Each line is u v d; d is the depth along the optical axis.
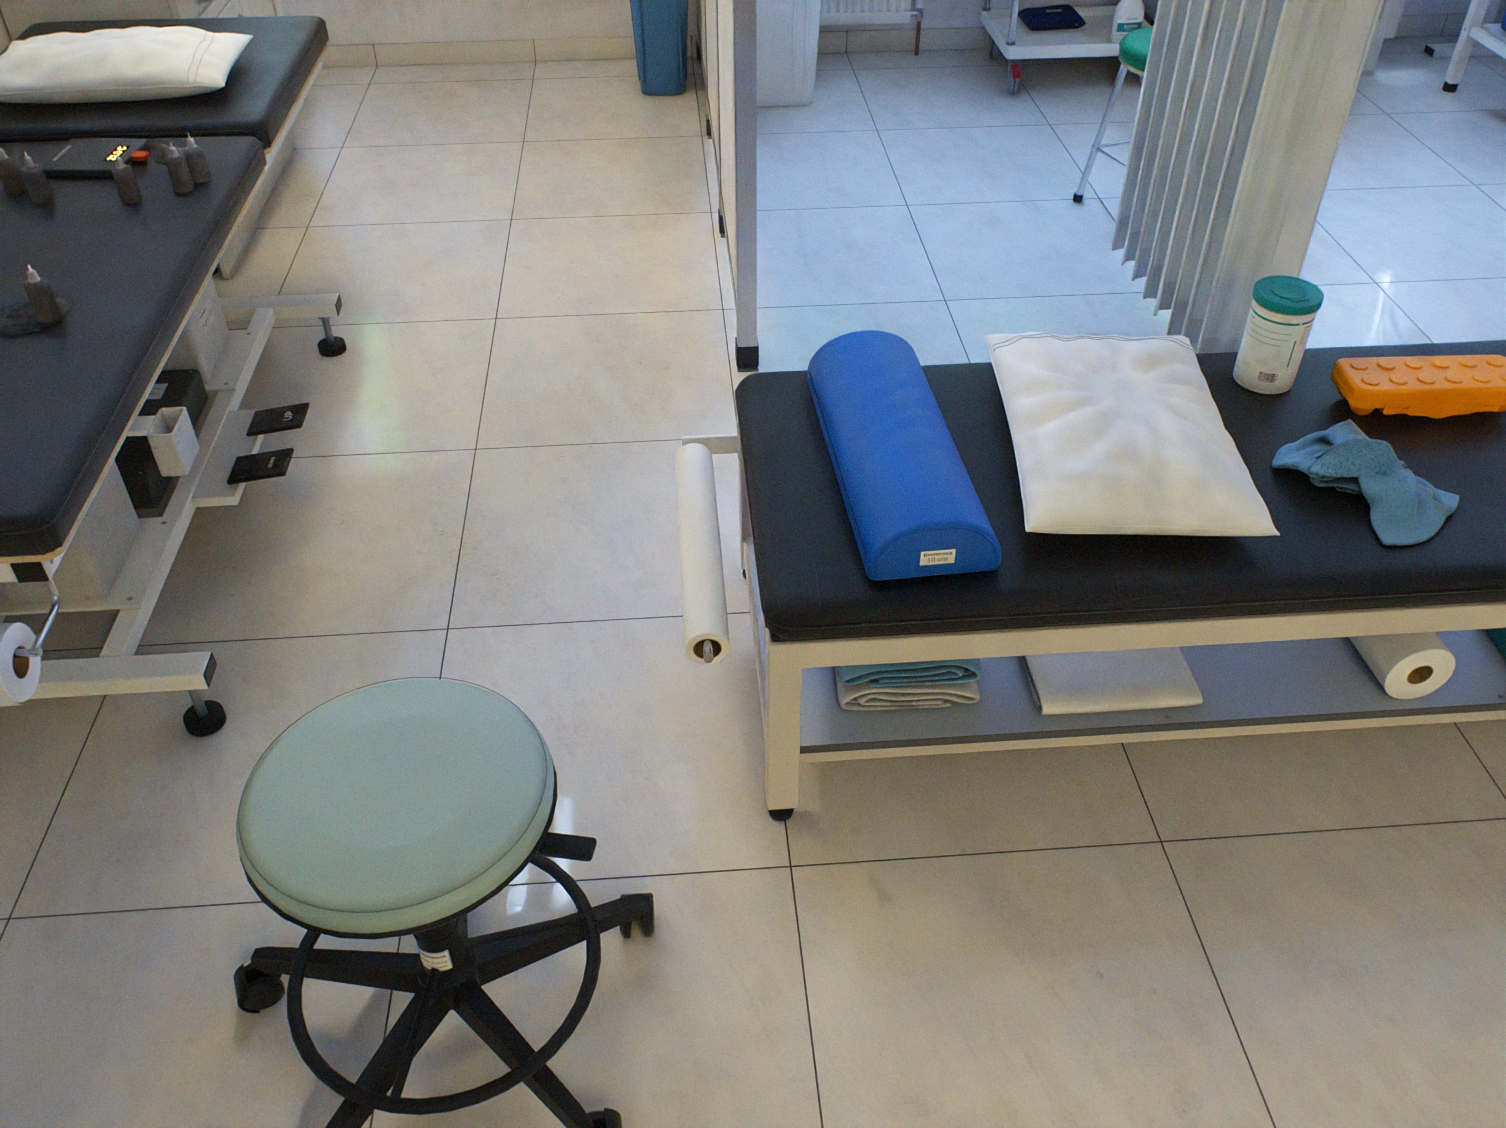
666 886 1.980
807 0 4.254
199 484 2.553
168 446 1.855
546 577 2.546
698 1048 1.773
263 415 2.710
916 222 3.784
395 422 2.973
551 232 3.737
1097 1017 1.808
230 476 2.547
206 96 2.592
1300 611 1.861
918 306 3.393
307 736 1.532
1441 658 2.056
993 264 3.577
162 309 1.953
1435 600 1.854
